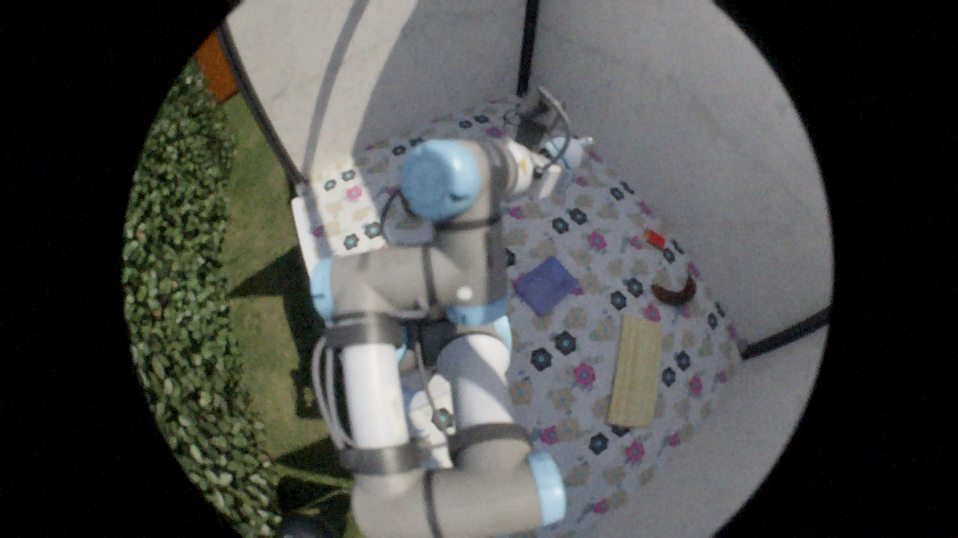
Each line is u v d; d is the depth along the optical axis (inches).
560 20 22.51
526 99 11.20
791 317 13.96
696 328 22.53
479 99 34.53
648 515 12.23
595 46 21.62
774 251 14.81
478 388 10.87
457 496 6.60
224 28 8.62
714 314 23.07
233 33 10.18
